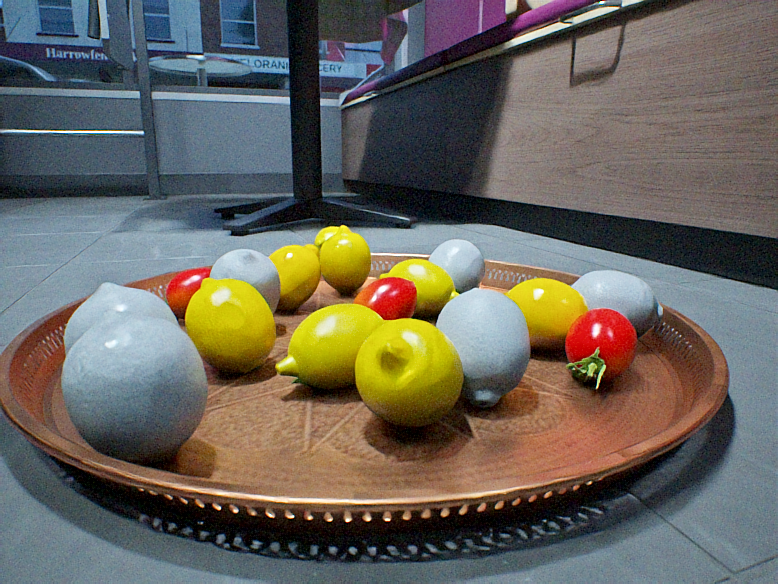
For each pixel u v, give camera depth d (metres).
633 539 0.219
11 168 2.123
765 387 0.370
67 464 0.269
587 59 0.911
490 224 1.336
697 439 0.299
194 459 0.274
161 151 2.304
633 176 0.835
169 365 0.240
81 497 0.243
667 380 0.379
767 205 0.635
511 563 0.206
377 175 2.064
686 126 0.734
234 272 0.439
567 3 0.924
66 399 0.233
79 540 0.215
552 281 0.424
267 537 0.219
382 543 0.217
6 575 0.195
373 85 1.976
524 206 1.199
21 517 0.228
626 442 0.294
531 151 1.091
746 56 0.643
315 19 1.218
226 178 2.419
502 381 0.320
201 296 0.368
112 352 0.229
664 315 0.451
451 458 0.278
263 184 2.483
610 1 0.804
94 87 2.239
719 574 0.200
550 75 1.011
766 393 0.360
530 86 1.075
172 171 2.339
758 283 0.693
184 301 0.489
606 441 0.295
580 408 0.335
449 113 1.432
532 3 1.254
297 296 0.529
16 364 0.328
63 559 0.204
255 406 0.335
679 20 0.729
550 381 0.377
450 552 0.212
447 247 0.561
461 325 0.326
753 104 0.640
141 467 0.212
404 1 1.531
